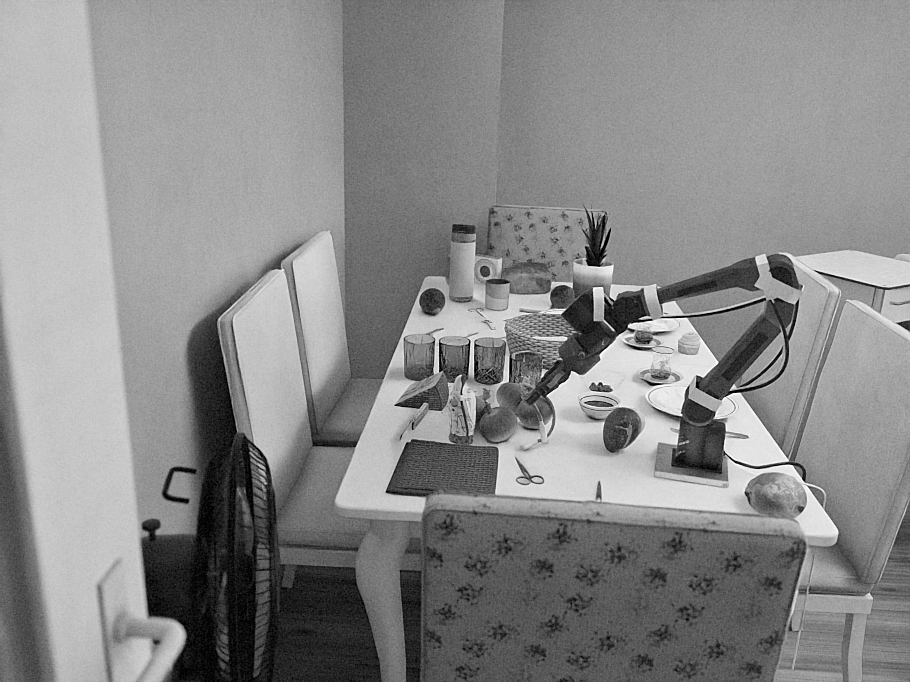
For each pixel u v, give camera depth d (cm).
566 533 103.4
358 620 233.3
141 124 152.5
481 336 238.1
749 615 106.0
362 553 154.1
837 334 210.2
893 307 271.2
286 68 249.8
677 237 365.4
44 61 55.7
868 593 184.3
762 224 361.4
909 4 331.1
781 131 349.0
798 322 234.0
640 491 152.6
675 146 353.4
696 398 154.1
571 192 362.0
